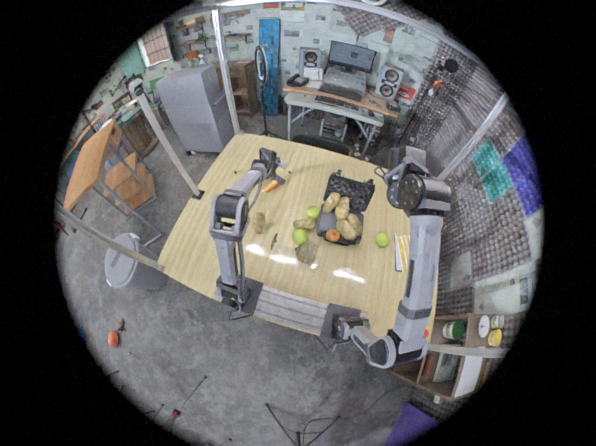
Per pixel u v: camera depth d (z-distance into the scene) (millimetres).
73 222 250
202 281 704
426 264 221
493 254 833
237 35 1338
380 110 1425
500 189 838
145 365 973
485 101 874
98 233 353
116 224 1562
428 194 212
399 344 226
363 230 851
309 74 1594
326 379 1120
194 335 1201
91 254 1346
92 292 1152
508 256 682
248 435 810
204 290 688
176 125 1588
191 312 1285
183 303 1309
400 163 282
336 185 750
